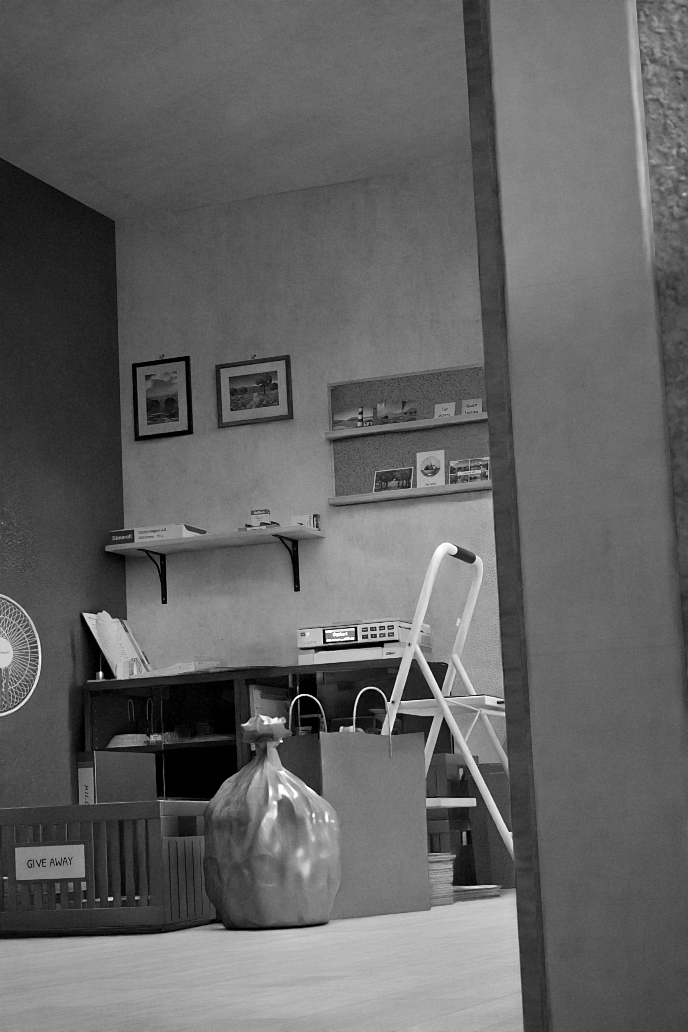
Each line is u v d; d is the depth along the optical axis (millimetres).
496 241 845
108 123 6825
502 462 963
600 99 823
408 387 7356
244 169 7367
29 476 7078
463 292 7339
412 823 3793
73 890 3422
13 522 6943
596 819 786
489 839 4875
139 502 7707
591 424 807
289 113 6817
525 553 810
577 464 807
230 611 7513
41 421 7197
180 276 7767
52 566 7167
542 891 791
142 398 7732
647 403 800
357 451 7397
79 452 7441
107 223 7841
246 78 6482
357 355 7458
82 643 7316
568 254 819
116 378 7782
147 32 6072
